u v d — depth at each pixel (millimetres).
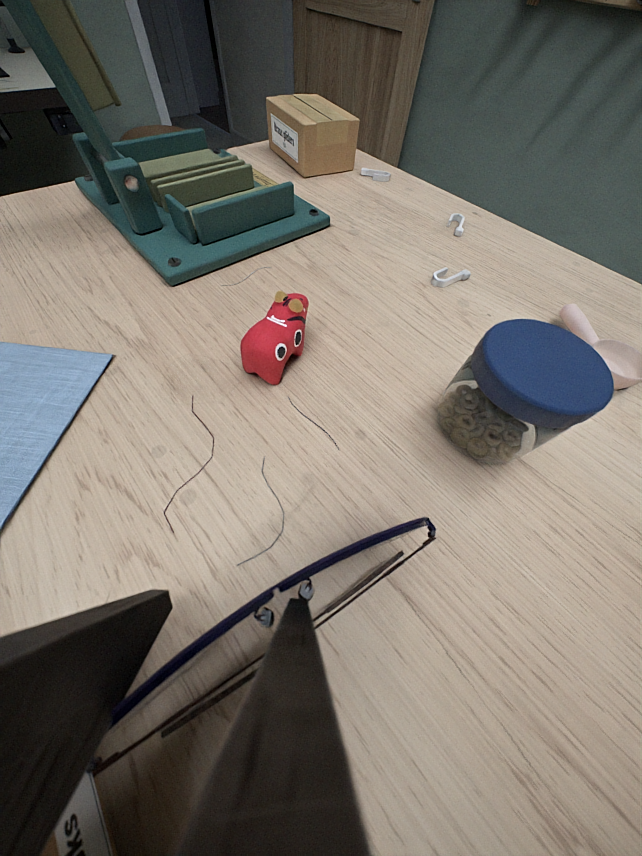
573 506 180
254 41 1986
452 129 1435
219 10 2060
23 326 229
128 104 1389
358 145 1704
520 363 145
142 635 93
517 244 345
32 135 1266
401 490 179
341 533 164
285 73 1825
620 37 966
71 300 248
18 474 166
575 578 159
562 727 127
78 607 139
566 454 200
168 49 2632
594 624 148
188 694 125
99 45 1226
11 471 167
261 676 53
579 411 132
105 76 227
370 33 1367
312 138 371
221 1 2009
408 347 244
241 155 431
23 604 138
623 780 120
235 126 2582
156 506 165
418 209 376
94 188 327
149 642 97
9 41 1009
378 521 168
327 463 185
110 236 301
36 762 59
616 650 143
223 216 274
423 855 107
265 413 202
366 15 1330
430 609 147
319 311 261
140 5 2388
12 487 162
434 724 125
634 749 125
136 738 118
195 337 235
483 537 167
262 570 152
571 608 151
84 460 176
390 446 194
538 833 111
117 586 144
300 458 186
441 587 153
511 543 167
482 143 1378
